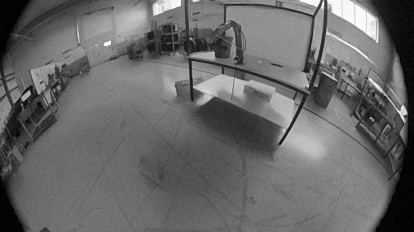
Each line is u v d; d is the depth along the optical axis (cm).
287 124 110.0
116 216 60.4
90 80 381.5
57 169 74.1
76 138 122.7
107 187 79.3
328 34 235.7
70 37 448.5
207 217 68.6
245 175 94.3
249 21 136.2
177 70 323.0
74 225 35.4
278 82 89.0
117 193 77.1
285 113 125.2
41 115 190.8
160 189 85.8
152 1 800.1
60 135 123.4
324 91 162.0
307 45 98.4
